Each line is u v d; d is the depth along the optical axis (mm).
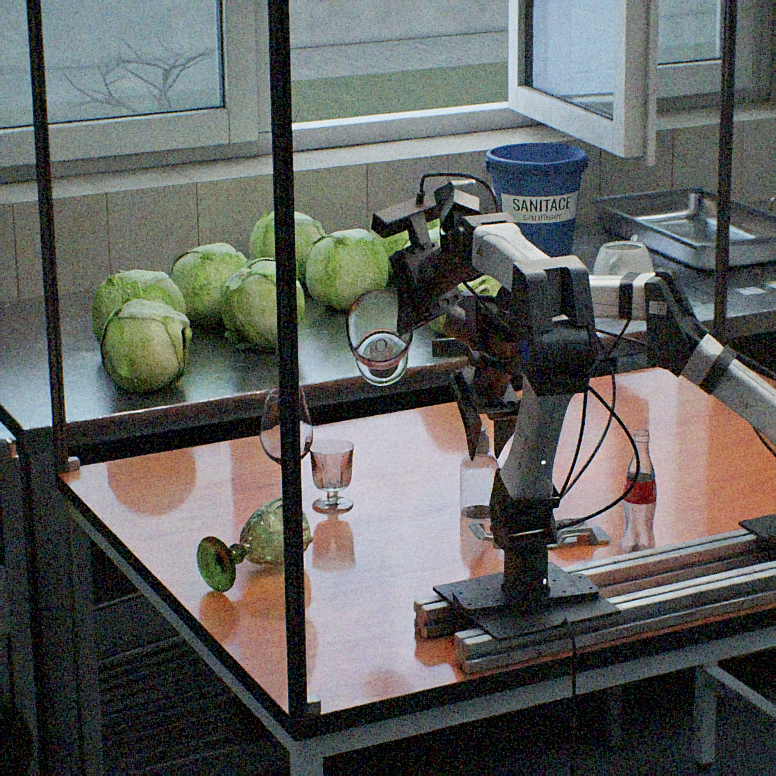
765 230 4809
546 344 2662
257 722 4092
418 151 4955
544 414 2733
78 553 3565
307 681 2765
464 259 2873
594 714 4596
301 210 4793
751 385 3074
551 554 3172
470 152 4952
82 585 3583
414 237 3003
